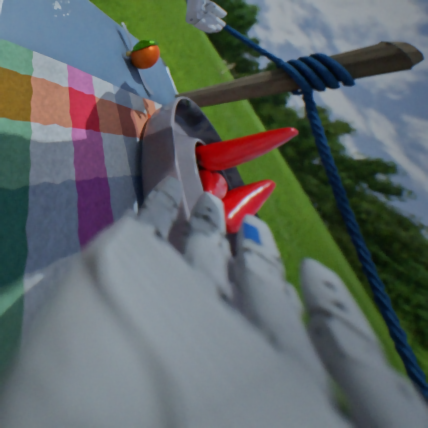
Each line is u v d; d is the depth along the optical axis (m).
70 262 0.119
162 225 0.071
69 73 0.205
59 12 0.257
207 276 0.055
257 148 0.226
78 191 0.146
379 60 0.254
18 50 0.169
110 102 0.238
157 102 0.370
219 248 0.070
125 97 0.273
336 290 0.066
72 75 0.207
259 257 0.074
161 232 0.067
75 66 0.227
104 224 0.150
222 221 0.086
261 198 0.243
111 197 0.168
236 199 0.248
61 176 0.141
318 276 0.070
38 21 0.215
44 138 0.146
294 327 0.050
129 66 0.350
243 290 0.063
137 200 0.191
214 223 0.083
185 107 0.331
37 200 0.121
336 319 0.058
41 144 0.142
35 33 0.201
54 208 0.127
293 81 0.315
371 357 0.050
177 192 0.097
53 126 0.157
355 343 0.052
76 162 0.157
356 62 0.268
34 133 0.142
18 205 0.112
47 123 0.154
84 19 0.303
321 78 0.293
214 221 0.084
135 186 0.198
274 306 0.054
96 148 0.182
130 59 0.371
